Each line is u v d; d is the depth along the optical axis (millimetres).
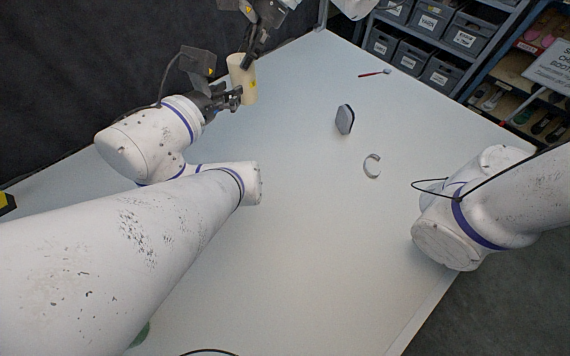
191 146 969
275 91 1135
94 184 881
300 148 960
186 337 638
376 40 2062
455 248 519
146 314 118
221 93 528
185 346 628
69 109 864
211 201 241
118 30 799
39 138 861
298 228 790
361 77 1184
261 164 922
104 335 87
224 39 1084
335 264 731
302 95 1120
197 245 187
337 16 2579
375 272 718
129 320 102
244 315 663
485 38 1504
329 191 860
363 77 1184
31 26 663
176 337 638
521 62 1680
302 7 1246
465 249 497
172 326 651
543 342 1362
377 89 1138
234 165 467
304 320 656
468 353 1338
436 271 719
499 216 419
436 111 1061
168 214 159
